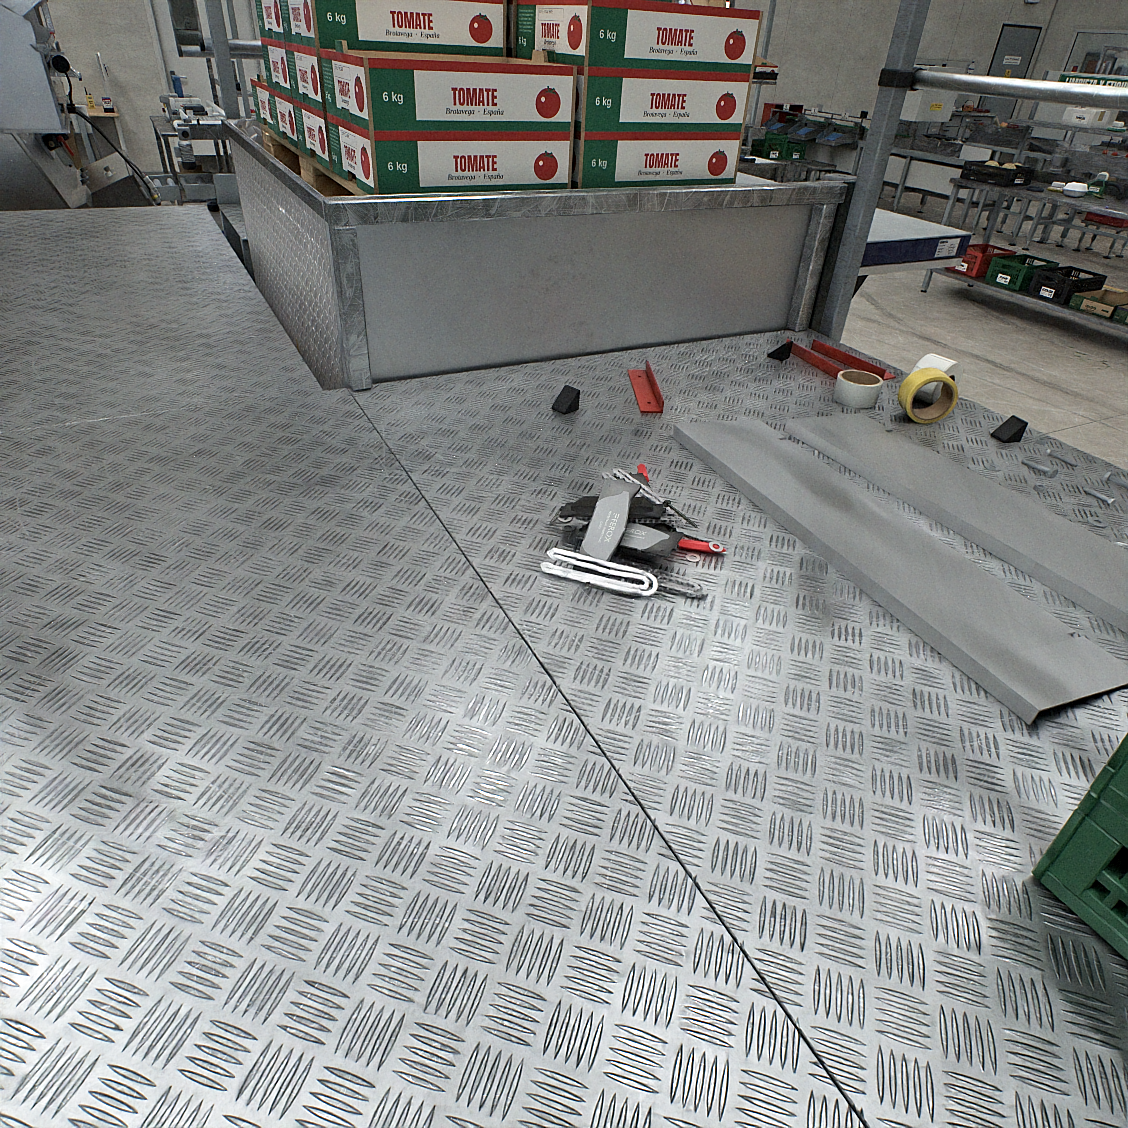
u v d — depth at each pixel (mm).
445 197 1374
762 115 10891
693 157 1609
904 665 909
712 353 1779
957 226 8956
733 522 1159
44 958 580
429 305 1507
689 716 823
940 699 865
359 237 1380
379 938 606
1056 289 5543
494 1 1558
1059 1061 558
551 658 887
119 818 683
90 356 1566
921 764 784
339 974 582
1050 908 659
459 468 1254
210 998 563
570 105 1437
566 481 1237
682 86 1515
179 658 855
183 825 681
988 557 1116
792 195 1712
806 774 766
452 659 877
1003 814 738
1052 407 4425
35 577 961
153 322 1753
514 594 983
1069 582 1035
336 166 1545
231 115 2255
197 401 1414
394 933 610
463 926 618
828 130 9904
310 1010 560
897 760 787
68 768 725
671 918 633
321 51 1448
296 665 855
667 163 1589
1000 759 795
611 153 1522
